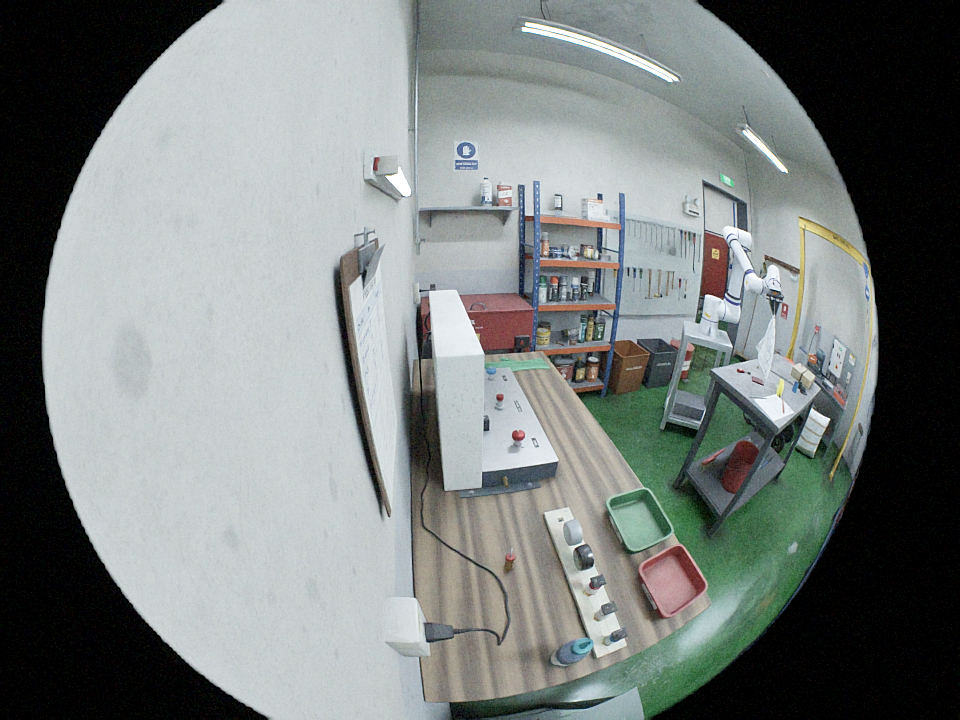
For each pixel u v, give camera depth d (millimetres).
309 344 203
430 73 1920
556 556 602
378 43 341
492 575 571
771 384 1127
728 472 1293
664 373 2810
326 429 222
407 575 503
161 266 57
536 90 2052
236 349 109
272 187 132
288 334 168
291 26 74
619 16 777
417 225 1829
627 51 999
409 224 1844
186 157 55
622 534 587
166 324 63
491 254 2613
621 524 652
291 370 169
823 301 1443
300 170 168
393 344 750
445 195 2389
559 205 2388
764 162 1896
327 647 104
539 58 1890
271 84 94
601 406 2670
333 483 217
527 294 2693
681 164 2363
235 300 108
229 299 103
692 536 1225
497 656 363
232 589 60
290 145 144
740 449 1343
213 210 83
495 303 2407
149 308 53
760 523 1002
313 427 196
